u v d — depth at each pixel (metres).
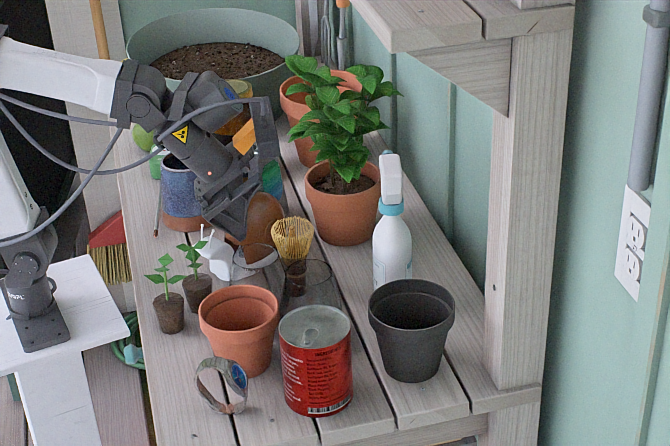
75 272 1.683
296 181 1.777
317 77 1.498
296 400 1.275
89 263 1.704
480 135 1.463
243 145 1.449
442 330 1.272
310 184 1.609
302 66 1.507
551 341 1.330
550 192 1.163
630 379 1.095
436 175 1.705
